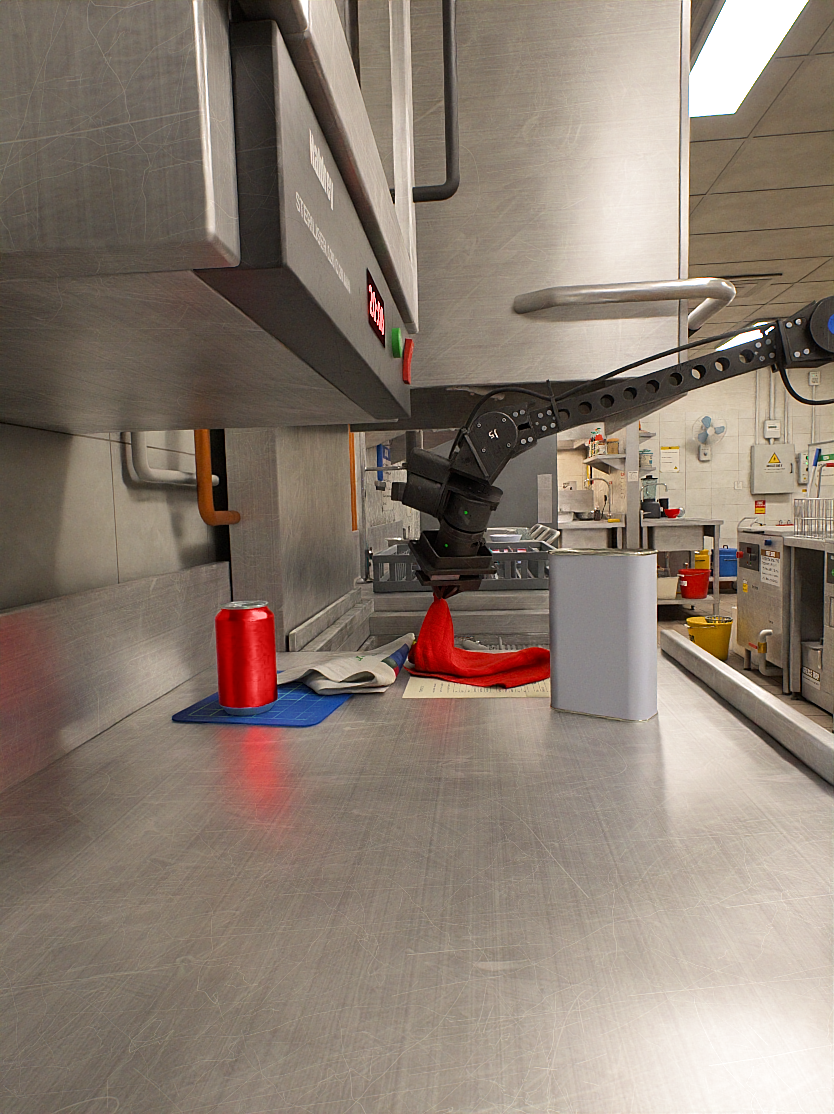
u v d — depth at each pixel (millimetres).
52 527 763
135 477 948
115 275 271
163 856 494
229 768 657
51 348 386
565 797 572
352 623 1525
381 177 480
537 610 1782
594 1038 317
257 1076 302
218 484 1247
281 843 508
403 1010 338
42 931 411
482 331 1116
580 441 8102
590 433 7348
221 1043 321
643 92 1068
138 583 865
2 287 281
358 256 429
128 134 236
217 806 574
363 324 442
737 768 624
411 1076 299
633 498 6382
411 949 383
